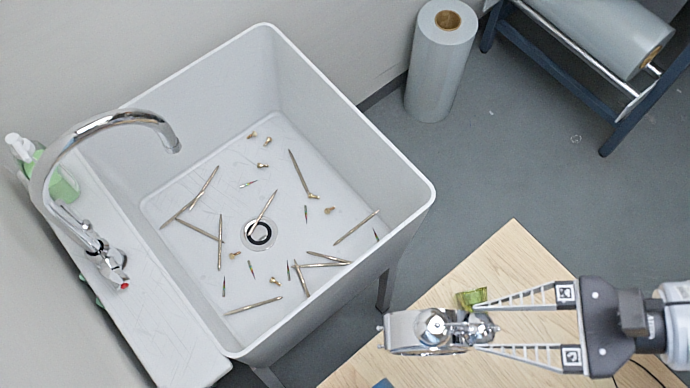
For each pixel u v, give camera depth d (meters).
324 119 1.308
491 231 1.971
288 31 1.484
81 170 1.090
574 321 1.042
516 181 2.054
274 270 1.333
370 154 1.217
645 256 1.941
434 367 1.004
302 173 1.441
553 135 2.136
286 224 1.382
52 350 0.657
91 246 0.909
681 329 0.584
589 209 2.011
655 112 2.185
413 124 2.148
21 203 1.070
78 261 1.015
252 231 1.367
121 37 1.131
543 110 2.182
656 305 0.575
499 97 2.205
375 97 2.140
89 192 1.071
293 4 1.417
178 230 1.372
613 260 1.933
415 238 1.957
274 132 1.490
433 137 2.126
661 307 0.572
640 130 2.151
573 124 2.158
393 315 0.708
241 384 1.749
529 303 1.055
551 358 1.013
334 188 1.424
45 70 1.067
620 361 0.614
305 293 1.311
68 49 1.068
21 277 0.743
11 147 0.913
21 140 0.916
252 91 1.393
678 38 2.338
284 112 1.496
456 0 1.816
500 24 2.109
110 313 0.978
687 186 2.054
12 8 0.936
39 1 0.959
